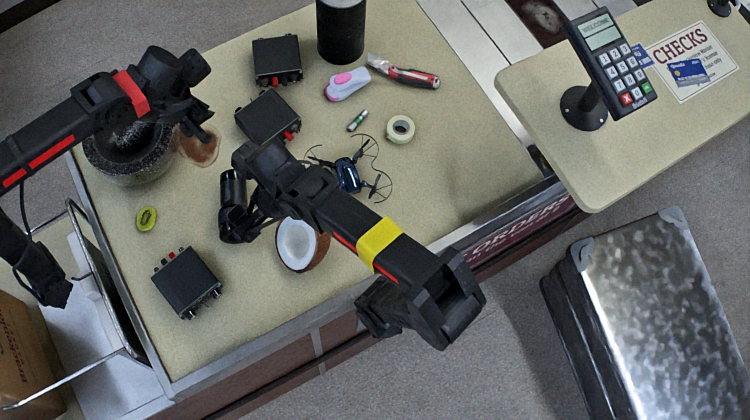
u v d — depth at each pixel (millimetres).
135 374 1473
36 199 2146
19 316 1435
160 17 2422
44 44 2369
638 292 1758
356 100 1339
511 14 1435
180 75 982
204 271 1161
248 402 1654
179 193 1255
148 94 928
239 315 1179
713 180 2282
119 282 1177
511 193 1283
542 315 2083
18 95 2287
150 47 922
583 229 2190
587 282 1763
